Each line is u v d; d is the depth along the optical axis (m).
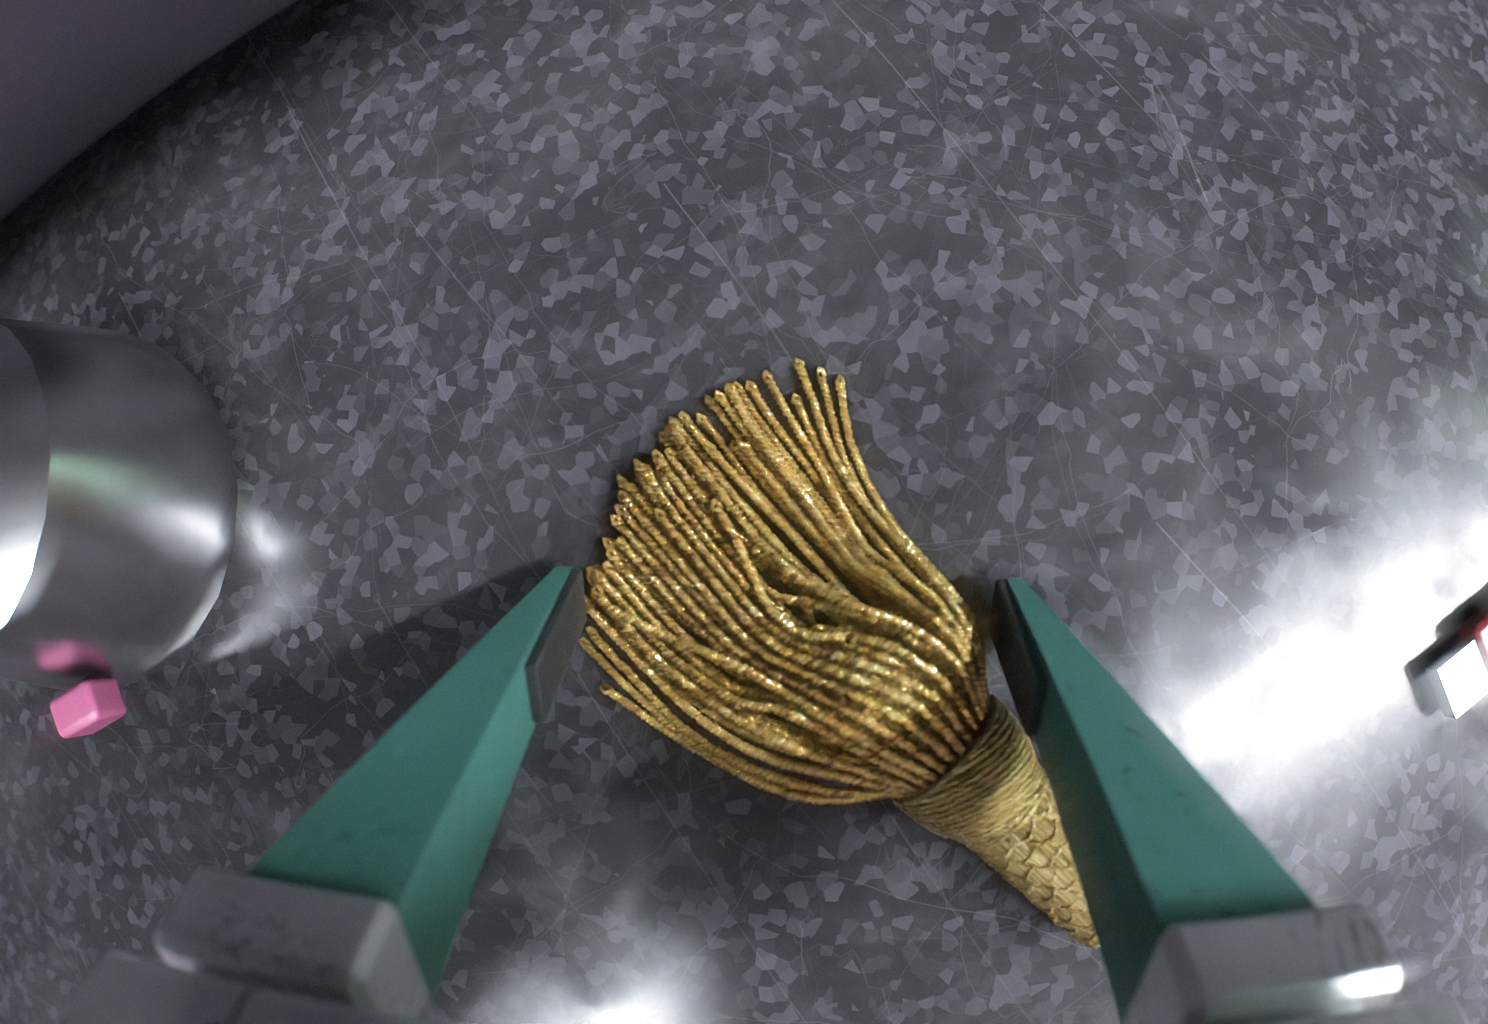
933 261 0.169
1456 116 0.166
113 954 0.062
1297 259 0.165
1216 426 0.162
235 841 0.165
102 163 0.184
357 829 0.091
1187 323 0.165
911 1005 0.155
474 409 0.171
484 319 0.173
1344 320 0.163
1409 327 0.162
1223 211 0.167
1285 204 0.166
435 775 0.101
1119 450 0.163
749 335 0.169
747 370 0.169
